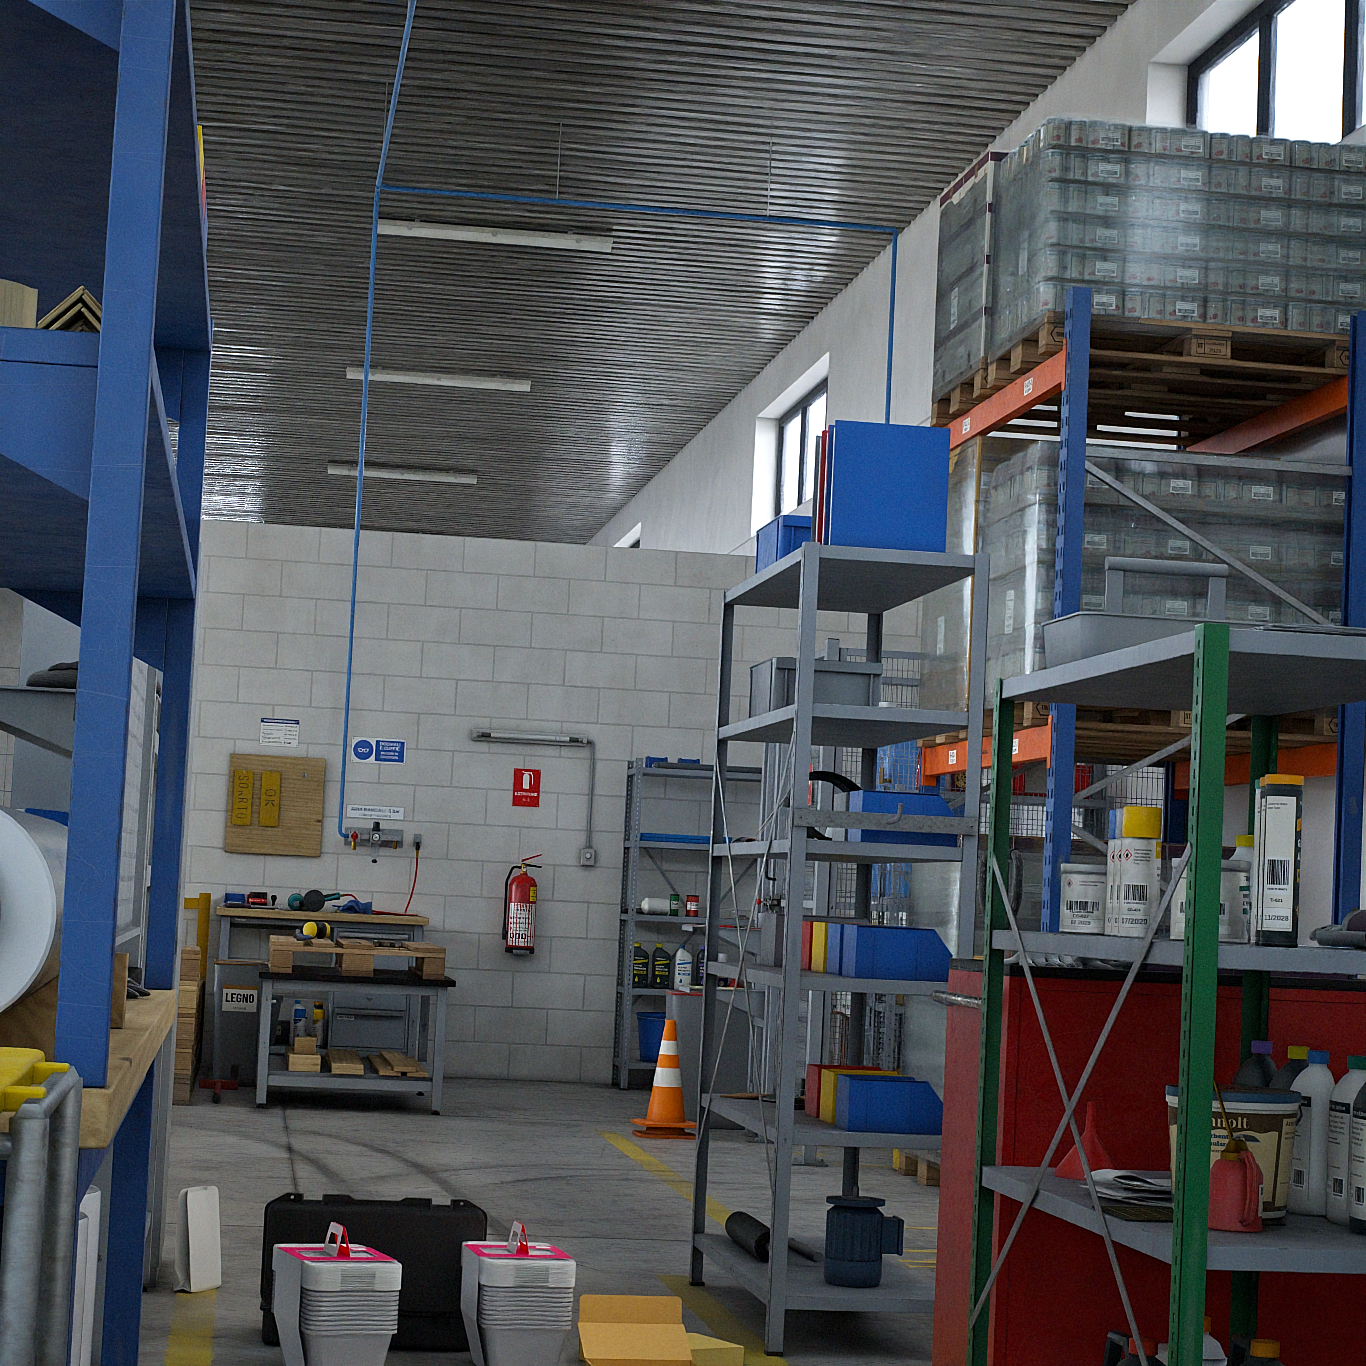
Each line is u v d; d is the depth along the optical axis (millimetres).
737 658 16222
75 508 2783
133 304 1969
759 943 12673
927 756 11566
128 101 1978
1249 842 4684
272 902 15492
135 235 1972
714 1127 13182
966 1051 5264
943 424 11566
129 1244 3556
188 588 3509
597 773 16063
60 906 2073
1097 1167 4692
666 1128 12576
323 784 15815
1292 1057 4424
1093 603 9973
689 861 16105
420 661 15960
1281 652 3877
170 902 3621
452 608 16006
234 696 15798
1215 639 3860
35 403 1989
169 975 3615
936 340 11617
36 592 3618
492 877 15939
